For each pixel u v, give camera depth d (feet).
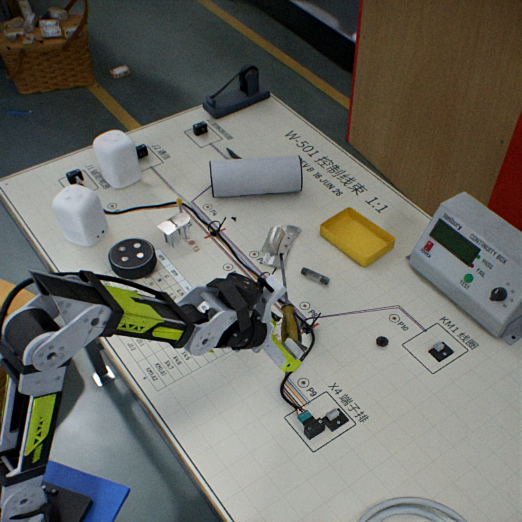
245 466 3.328
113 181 4.662
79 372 7.083
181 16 12.403
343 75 11.099
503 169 7.087
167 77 10.990
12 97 10.542
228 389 3.629
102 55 11.432
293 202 4.663
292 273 4.210
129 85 10.815
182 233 4.440
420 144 8.241
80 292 2.281
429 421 3.512
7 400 2.485
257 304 3.187
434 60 7.343
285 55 11.503
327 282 4.149
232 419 3.505
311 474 3.304
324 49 11.661
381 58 8.214
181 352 3.790
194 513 6.072
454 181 7.940
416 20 7.331
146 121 10.152
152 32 11.987
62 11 10.314
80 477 3.230
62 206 4.089
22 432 2.656
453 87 7.250
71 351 2.280
